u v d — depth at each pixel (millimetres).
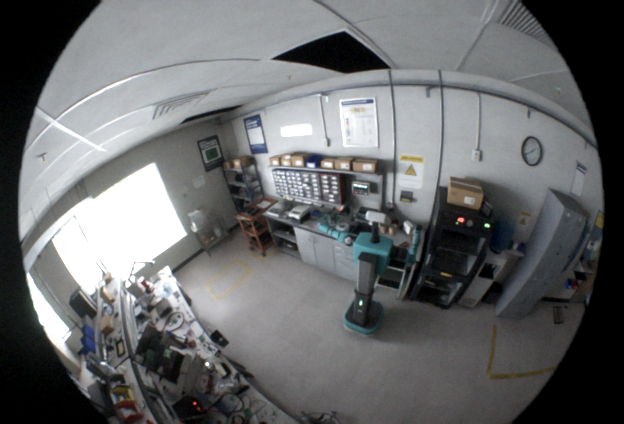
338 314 2139
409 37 562
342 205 2392
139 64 303
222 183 3909
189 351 974
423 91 1308
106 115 454
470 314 1506
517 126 781
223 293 2647
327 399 1159
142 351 680
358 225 2302
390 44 710
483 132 1099
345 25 509
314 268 2951
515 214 1116
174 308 1504
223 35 426
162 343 868
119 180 1935
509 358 609
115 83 285
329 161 2204
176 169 2933
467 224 1159
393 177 1974
